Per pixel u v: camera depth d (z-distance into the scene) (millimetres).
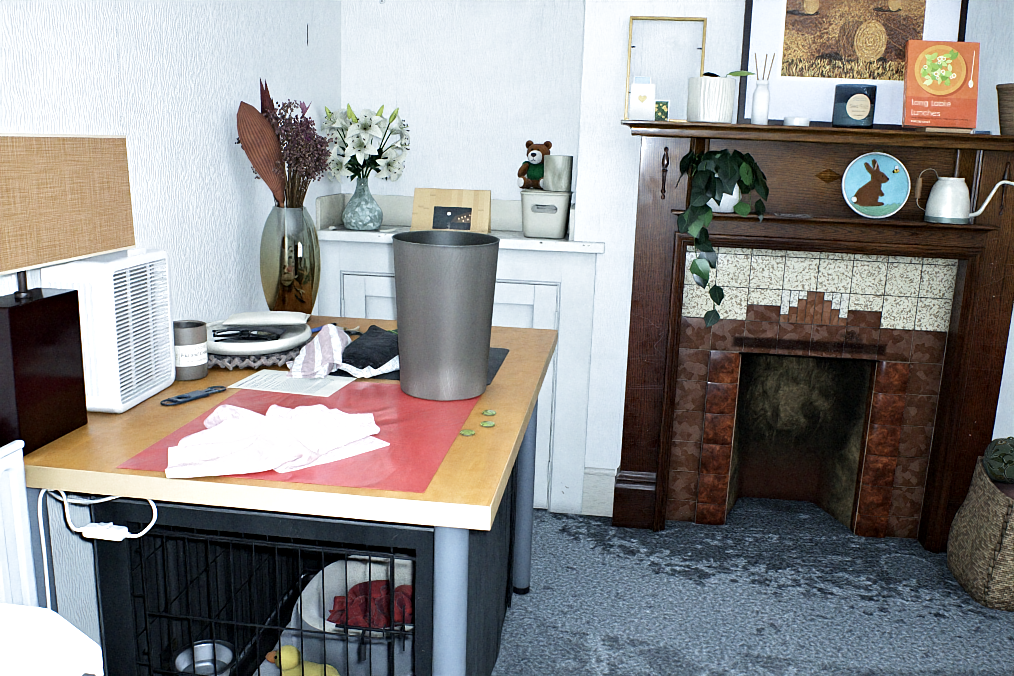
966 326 2592
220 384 1708
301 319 2013
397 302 1652
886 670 2101
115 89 1682
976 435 2682
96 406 1487
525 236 2843
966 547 2516
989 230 2498
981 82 2538
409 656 1937
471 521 1182
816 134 2480
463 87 2968
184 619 1751
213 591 1888
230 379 1746
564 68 2912
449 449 1391
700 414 2848
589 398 2895
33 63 1438
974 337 2621
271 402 1601
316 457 1301
